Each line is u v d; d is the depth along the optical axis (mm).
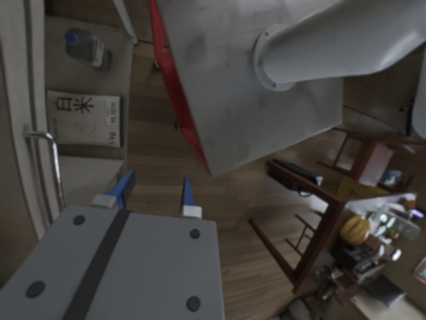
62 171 610
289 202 1630
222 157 337
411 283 2413
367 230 715
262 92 315
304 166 1517
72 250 69
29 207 177
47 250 65
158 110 961
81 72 669
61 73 643
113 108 727
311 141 1436
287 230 1798
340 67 173
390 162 1580
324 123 396
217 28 251
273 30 269
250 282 1970
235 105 307
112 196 110
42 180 215
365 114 1571
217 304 66
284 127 360
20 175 162
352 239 729
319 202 1815
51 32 578
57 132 671
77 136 699
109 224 85
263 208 1535
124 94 759
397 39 114
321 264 857
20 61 143
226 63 276
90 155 801
